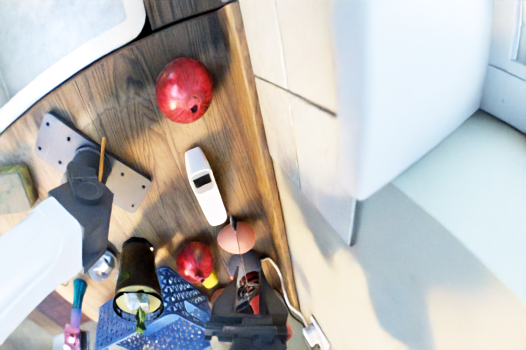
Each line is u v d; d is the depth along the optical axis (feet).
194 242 1.322
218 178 1.266
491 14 0.328
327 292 1.047
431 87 0.312
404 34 0.232
